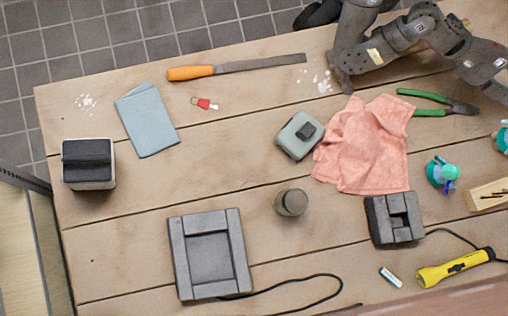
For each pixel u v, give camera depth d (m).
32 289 1.211
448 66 1.367
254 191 1.327
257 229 1.316
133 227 1.316
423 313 0.360
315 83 1.361
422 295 0.375
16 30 2.263
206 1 2.282
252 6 2.279
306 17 1.552
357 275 1.304
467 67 1.191
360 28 1.203
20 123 2.216
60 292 1.624
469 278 1.304
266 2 2.282
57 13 2.273
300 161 1.337
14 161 2.197
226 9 2.278
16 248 1.222
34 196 1.658
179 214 1.320
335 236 1.315
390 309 0.361
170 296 1.296
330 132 1.311
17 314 1.205
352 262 1.307
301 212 1.225
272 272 1.304
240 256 1.257
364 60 1.229
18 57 2.249
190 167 1.334
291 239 1.314
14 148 2.203
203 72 1.341
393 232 1.262
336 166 1.323
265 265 1.306
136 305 1.293
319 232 1.316
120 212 1.320
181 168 1.334
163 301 1.295
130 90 1.357
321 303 1.295
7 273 1.216
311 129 1.260
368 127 1.317
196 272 1.282
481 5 1.387
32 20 2.269
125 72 1.363
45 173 2.191
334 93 1.358
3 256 1.220
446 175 1.237
